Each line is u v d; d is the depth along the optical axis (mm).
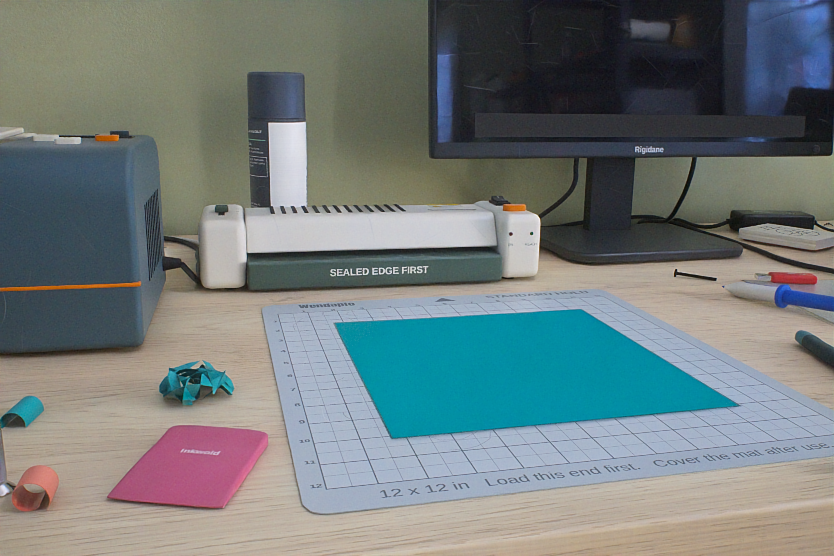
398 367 536
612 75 889
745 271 852
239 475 375
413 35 1030
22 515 346
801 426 452
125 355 553
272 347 573
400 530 339
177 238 950
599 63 882
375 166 1060
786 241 983
